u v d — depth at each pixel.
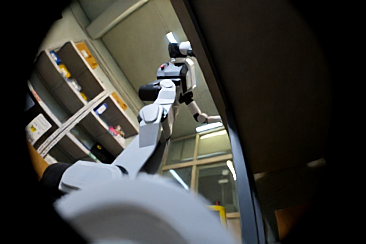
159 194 0.114
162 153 0.583
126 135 2.609
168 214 0.100
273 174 1.035
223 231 0.087
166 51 2.786
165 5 2.310
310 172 0.894
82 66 1.900
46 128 1.221
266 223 0.801
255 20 0.524
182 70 1.044
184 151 3.708
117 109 2.270
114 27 2.633
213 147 3.355
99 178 0.352
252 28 0.543
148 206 0.106
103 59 2.718
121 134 2.225
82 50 1.888
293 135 0.817
